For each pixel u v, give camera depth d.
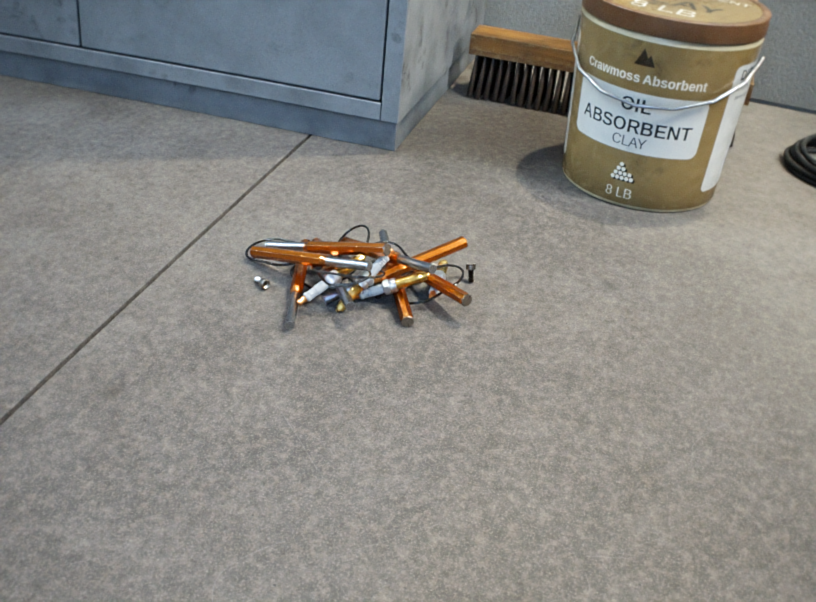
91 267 0.920
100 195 1.049
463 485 0.703
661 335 0.897
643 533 0.675
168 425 0.733
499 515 0.680
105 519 0.645
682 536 0.675
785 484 0.730
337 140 1.229
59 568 0.605
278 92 1.212
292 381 0.793
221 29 1.193
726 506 0.705
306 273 0.928
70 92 1.305
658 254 1.034
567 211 1.106
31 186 1.055
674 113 1.049
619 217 1.104
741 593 0.633
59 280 0.895
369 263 0.858
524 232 1.052
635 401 0.807
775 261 1.044
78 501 0.657
